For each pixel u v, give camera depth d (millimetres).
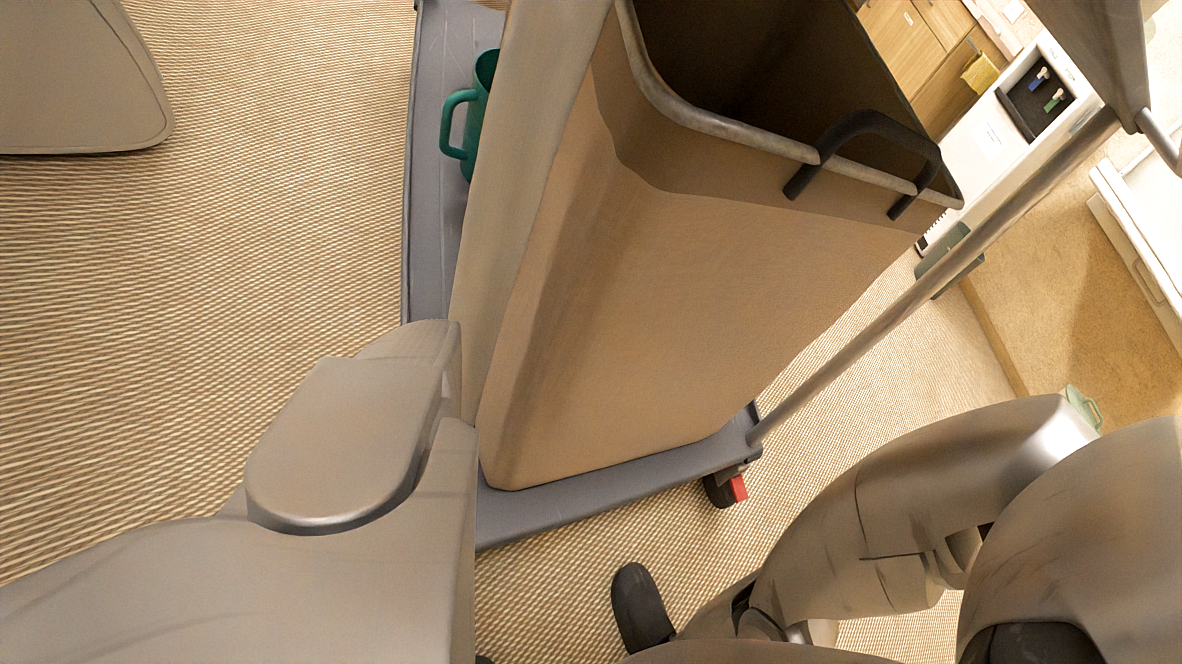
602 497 541
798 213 316
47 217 340
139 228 370
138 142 387
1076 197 1929
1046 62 1818
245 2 569
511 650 505
